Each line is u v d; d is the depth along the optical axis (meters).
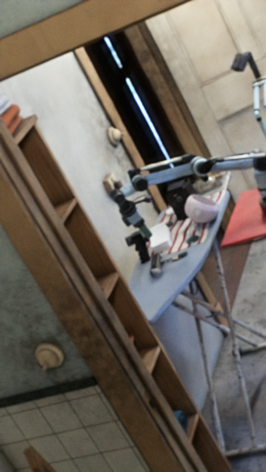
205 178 4.351
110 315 2.691
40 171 3.227
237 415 4.255
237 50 5.214
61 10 2.184
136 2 2.110
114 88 5.942
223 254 5.737
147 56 5.269
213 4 5.108
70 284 2.580
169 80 5.312
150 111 6.258
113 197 3.611
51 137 3.884
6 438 2.969
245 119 5.376
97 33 2.171
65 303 2.611
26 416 2.895
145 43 5.219
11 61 2.263
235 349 4.057
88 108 4.259
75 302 2.600
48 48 2.222
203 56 5.221
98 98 4.361
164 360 3.526
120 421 2.809
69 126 4.050
